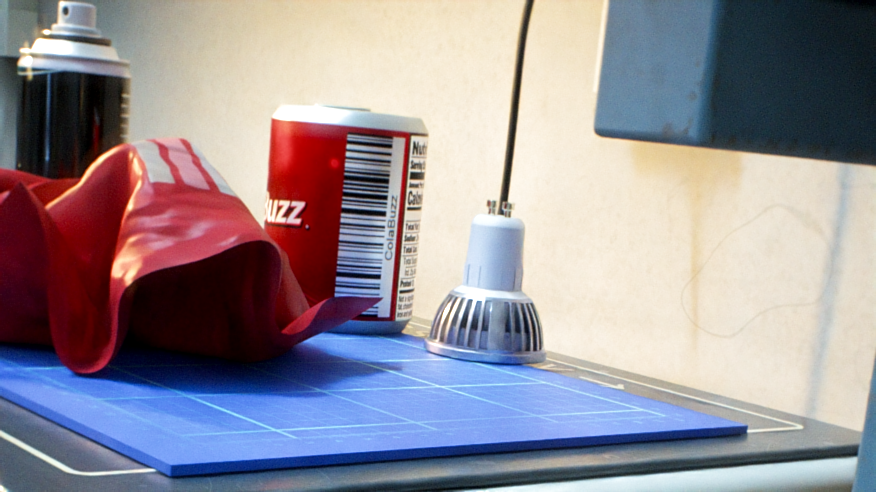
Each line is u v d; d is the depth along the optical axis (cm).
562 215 100.0
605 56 28.8
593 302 98.3
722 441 49.5
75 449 39.3
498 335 58.9
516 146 103.1
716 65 26.8
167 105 141.0
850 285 82.5
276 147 62.7
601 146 96.7
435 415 47.2
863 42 29.1
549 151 100.6
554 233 100.7
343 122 60.9
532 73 101.4
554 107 99.9
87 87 69.3
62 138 69.6
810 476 49.1
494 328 58.9
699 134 27.1
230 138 132.5
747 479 47.2
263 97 127.9
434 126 110.0
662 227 93.1
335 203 61.6
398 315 64.1
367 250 62.3
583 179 98.2
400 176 62.3
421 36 110.5
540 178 101.4
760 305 87.5
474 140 106.6
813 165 83.9
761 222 87.0
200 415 43.5
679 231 92.0
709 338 90.7
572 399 52.7
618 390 55.7
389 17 113.3
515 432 45.7
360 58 116.6
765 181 86.6
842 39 28.7
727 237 89.1
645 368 95.0
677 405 55.7
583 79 97.6
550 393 53.5
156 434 40.5
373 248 62.4
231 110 132.1
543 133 100.9
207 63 134.8
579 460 44.3
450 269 109.7
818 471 49.5
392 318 63.9
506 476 41.8
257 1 127.6
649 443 47.9
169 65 140.2
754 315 87.9
